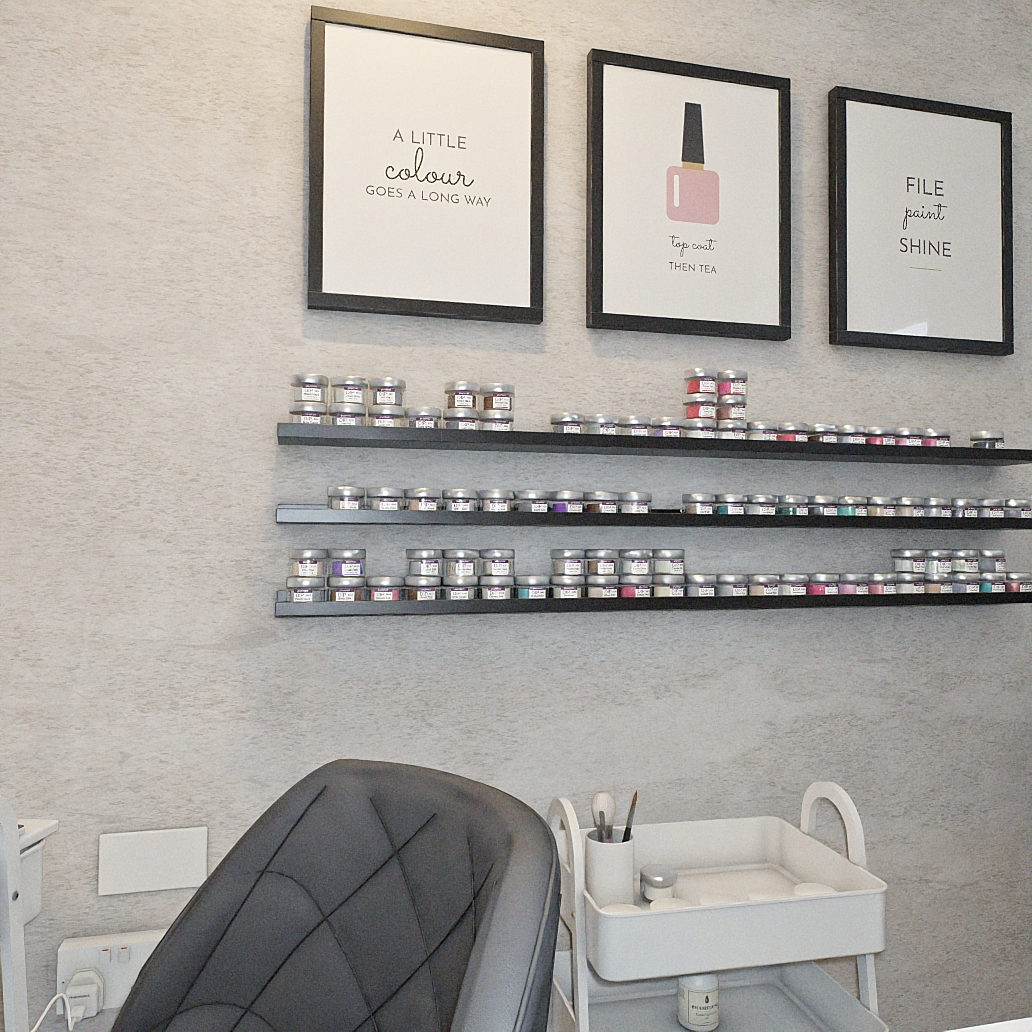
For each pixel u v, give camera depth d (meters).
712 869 1.403
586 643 1.417
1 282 1.217
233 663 1.280
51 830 1.035
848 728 1.534
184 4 1.288
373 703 1.329
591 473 1.428
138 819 1.241
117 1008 1.228
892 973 1.543
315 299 1.299
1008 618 1.626
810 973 1.321
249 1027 0.878
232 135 1.300
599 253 1.414
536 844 0.673
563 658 1.407
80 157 1.247
